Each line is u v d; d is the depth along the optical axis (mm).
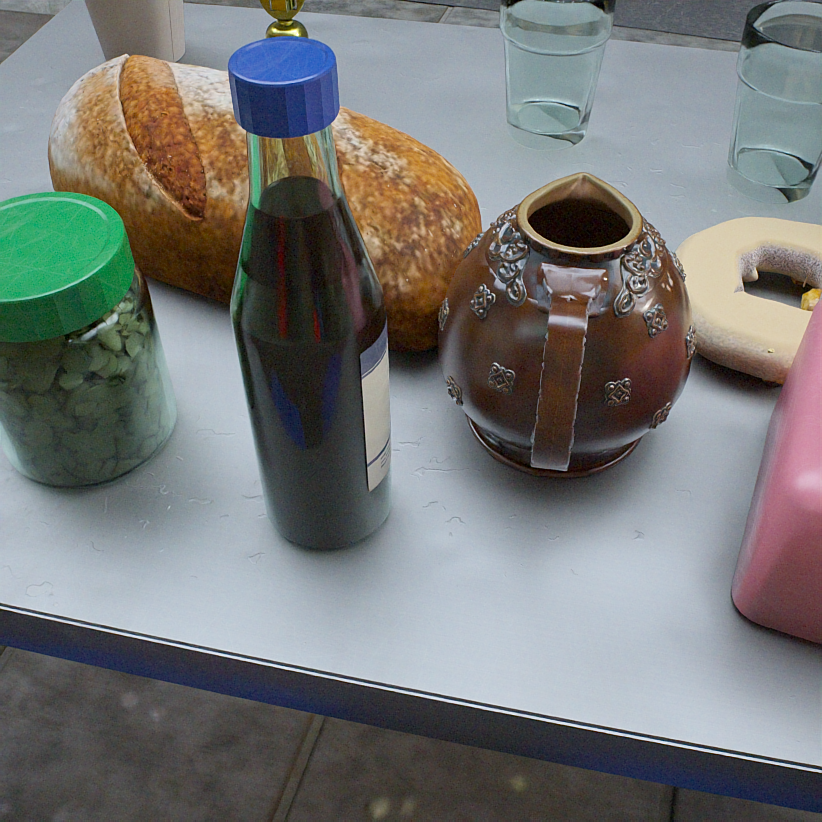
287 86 270
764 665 366
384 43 732
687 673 365
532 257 377
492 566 400
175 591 393
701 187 592
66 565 402
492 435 444
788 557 346
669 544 407
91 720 851
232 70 276
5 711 857
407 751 829
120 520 418
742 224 517
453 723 368
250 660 372
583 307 355
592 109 660
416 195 465
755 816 784
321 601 389
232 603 389
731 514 417
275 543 409
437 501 424
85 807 796
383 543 409
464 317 396
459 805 795
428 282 452
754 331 456
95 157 506
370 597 390
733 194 587
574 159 615
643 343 378
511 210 402
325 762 823
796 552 343
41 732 843
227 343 497
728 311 466
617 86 682
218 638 377
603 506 421
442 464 439
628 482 430
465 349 397
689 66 704
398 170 473
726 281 483
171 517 419
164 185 486
